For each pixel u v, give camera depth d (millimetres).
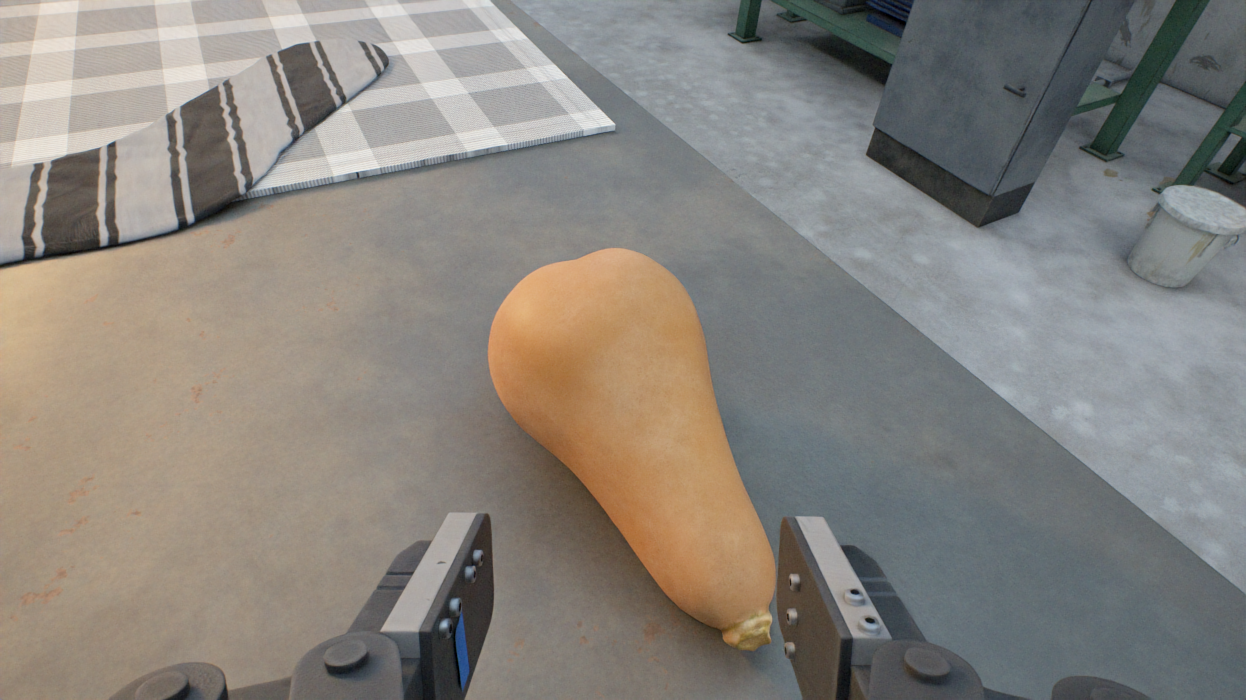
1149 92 2115
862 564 114
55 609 183
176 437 225
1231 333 1648
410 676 87
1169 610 203
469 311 277
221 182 321
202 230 304
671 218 333
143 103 374
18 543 196
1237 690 187
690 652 186
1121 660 191
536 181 349
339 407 238
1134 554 216
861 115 2369
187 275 282
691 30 2838
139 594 188
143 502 207
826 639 95
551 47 472
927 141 1936
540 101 405
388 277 289
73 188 310
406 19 483
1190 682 188
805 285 302
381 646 85
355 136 363
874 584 108
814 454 236
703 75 2525
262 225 309
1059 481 234
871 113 2385
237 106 373
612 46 2666
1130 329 1635
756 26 2775
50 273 277
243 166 331
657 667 182
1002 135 1743
